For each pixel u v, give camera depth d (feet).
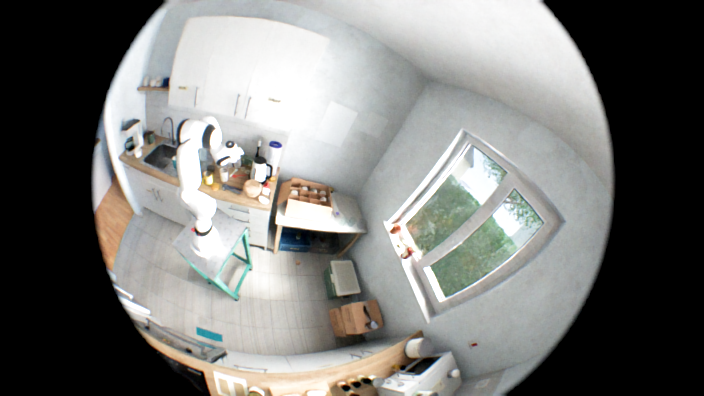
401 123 5.082
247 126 3.735
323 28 2.544
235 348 1.478
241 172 3.814
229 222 2.521
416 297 2.819
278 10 1.781
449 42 1.533
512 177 1.907
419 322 2.487
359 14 1.923
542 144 1.156
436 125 3.747
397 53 3.370
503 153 2.000
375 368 1.305
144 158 1.354
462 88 2.951
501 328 0.832
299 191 4.872
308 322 3.567
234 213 3.425
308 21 2.293
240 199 3.160
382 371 1.247
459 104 3.069
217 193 2.829
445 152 3.381
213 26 0.931
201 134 1.149
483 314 1.364
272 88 2.553
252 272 4.047
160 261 1.580
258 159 3.607
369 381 0.903
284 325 3.096
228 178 3.366
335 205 5.678
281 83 2.548
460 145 3.273
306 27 2.411
